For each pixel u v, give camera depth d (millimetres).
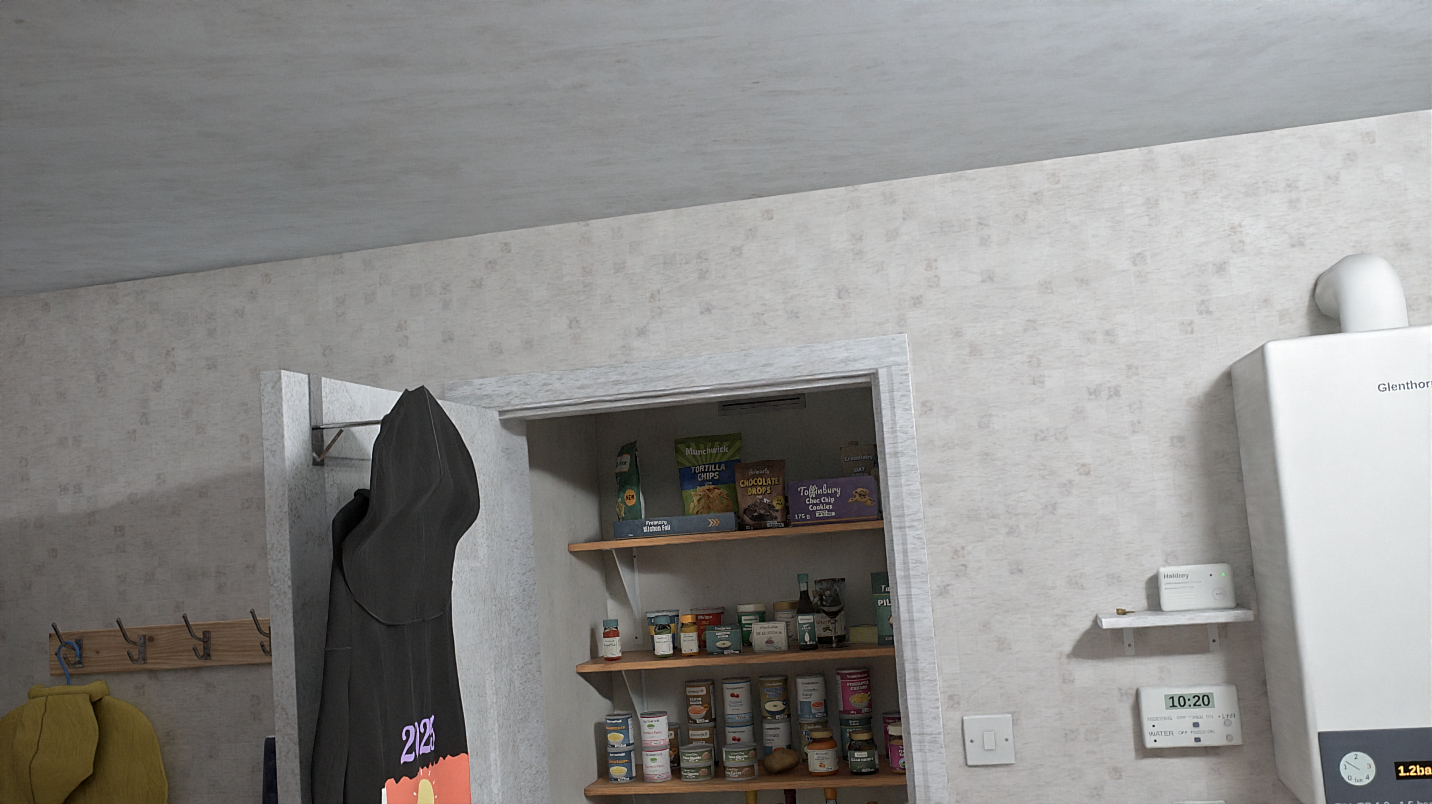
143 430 2681
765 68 1746
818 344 2368
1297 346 1922
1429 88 2067
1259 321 2220
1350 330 2026
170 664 2608
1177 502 2227
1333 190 2210
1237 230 2239
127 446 2686
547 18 1523
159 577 2647
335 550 1622
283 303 2632
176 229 2336
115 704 2580
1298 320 2206
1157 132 2198
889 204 2375
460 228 2488
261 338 2637
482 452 2408
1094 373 2273
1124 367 2263
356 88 1703
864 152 2183
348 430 1916
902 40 1682
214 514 2630
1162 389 2246
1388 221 2187
